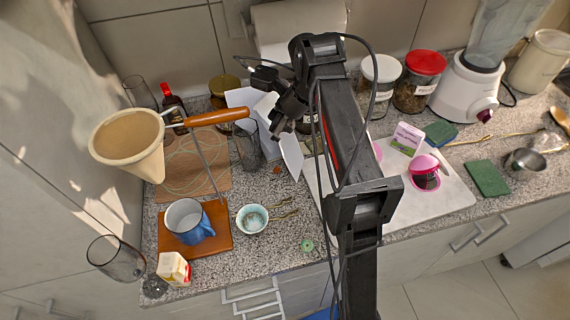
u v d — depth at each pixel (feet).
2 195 1.301
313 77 1.397
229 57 2.687
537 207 2.804
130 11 2.182
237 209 2.398
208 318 3.011
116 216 1.979
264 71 1.838
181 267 1.871
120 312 3.000
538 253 4.004
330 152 1.359
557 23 3.353
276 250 2.182
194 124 1.395
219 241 2.191
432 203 2.327
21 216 1.445
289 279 2.585
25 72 1.389
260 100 2.278
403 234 2.221
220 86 2.499
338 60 1.396
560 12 3.230
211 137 2.865
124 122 1.488
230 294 2.503
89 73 2.033
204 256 2.141
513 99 3.063
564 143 2.689
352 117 1.305
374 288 1.577
